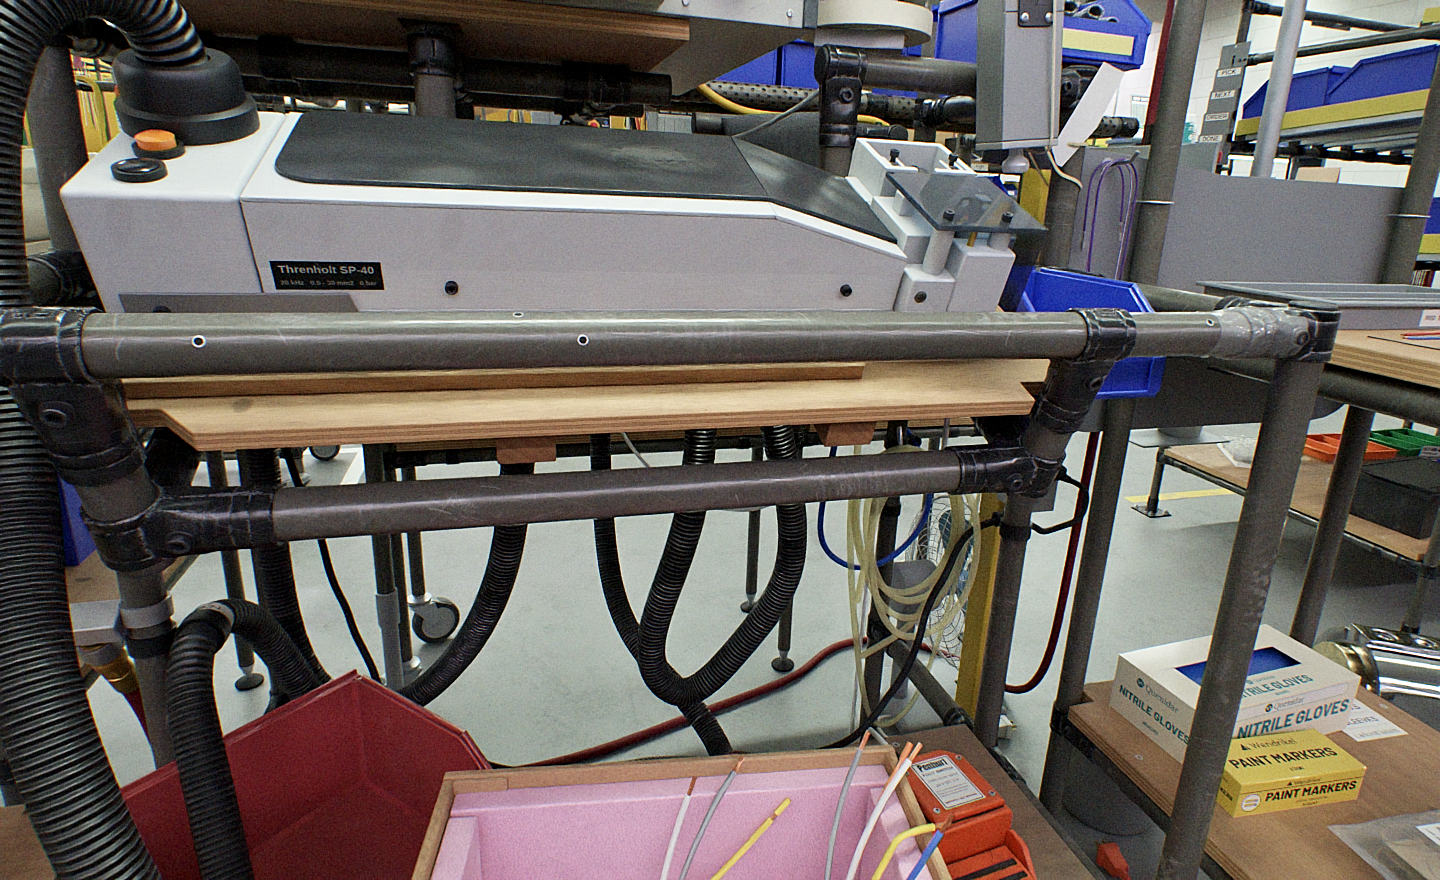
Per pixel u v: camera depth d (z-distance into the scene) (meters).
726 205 0.440
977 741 0.899
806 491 0.478
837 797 0.564
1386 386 0.585
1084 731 0.913
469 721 1.494
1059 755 0.970
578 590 1.997
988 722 0.904
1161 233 0.798
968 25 0.807
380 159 0.413
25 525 0.344
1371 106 1.999
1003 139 0.654
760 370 0.467
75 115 0.520
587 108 0.833
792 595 0.813
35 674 0.327
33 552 0.343
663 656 0.808
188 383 0.382
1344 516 0.999
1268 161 0.875
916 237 0.485
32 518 0.347
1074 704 0.949
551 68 0.702
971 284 0.491
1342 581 2.234
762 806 0.557
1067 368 0.479
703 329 0.393
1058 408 0.495
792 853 0.571
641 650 0.796
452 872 0.476
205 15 0.564
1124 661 0.915
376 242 0.394
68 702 0.332
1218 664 0.590
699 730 1.005
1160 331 0.475
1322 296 0.785
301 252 0.387
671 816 0.548
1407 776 0.842
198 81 0.388
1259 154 0.878
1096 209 0.777
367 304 0.412
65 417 0.327
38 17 0.332
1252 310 0.504
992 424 0.560
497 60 0.692
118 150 0.382
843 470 0.486
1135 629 1.931
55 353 0.313
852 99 0.659
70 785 0.325
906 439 1.104
